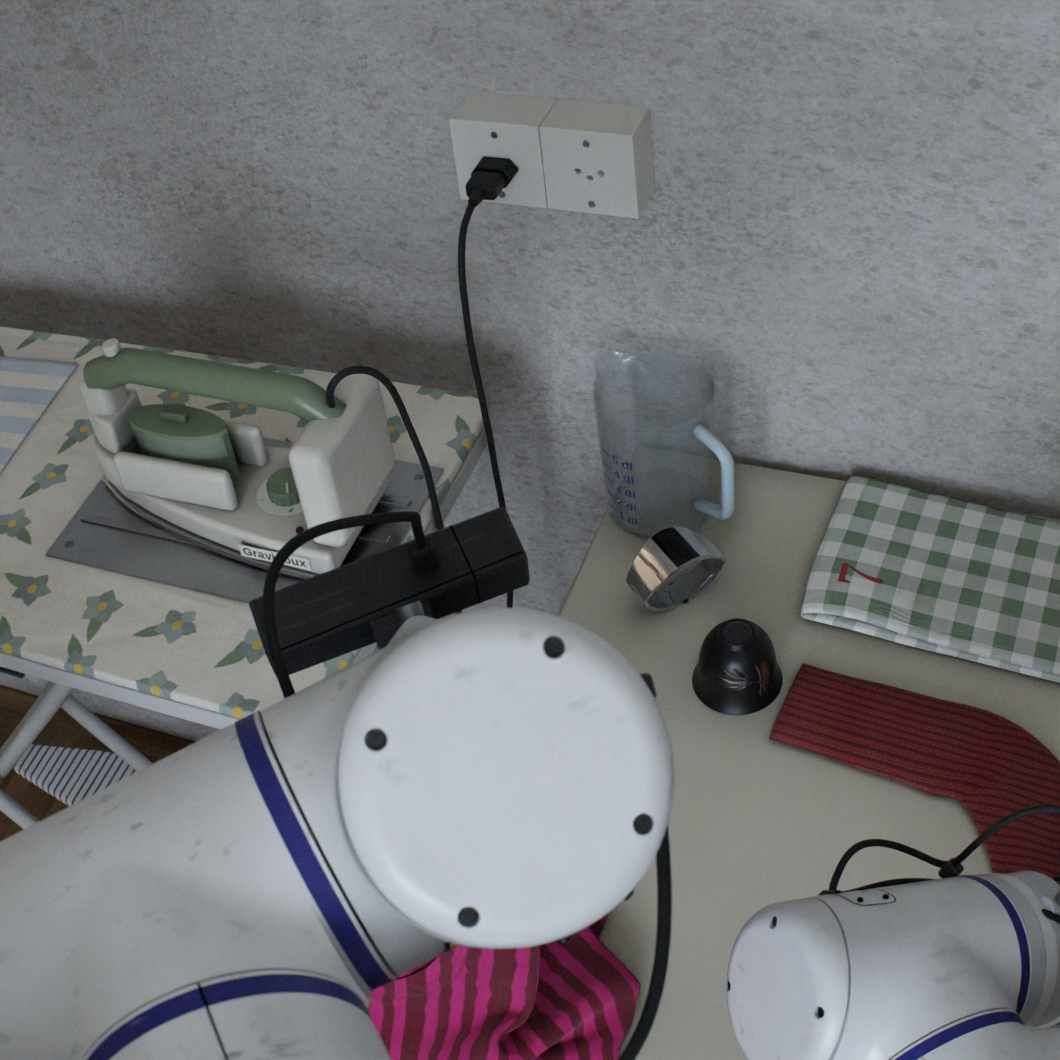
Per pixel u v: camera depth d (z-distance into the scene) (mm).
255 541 1103
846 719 1099
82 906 434
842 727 1094
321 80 1200
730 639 1108
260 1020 403
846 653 1156
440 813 417
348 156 1248
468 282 1302
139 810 453
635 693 430
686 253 1202
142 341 1503
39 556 1159
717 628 1123
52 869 443
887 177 1086
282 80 1213
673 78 1091
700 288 1222
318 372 1290
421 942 461
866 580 1182
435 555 660
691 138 1124
